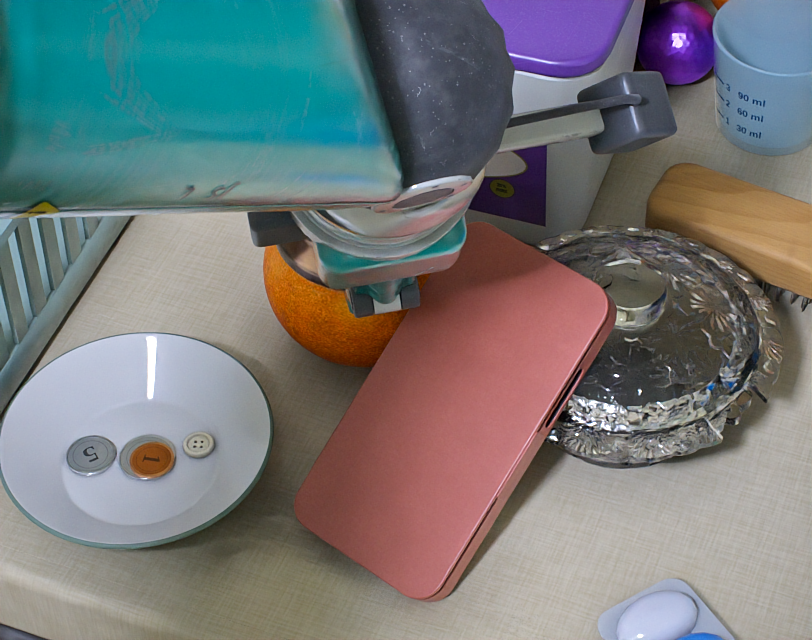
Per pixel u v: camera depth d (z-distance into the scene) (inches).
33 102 15.64
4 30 15.26
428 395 31.32
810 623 30.65
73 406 33.32
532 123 26.32
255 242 27.06
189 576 31.56
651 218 35.17
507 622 30.81
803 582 31.17
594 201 37.11
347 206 21.02
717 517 32.07
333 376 34.34
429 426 31.18
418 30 20.86
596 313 30.58
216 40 17.45
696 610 30.24
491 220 36.00
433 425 31.16
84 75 16.06
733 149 37.97
